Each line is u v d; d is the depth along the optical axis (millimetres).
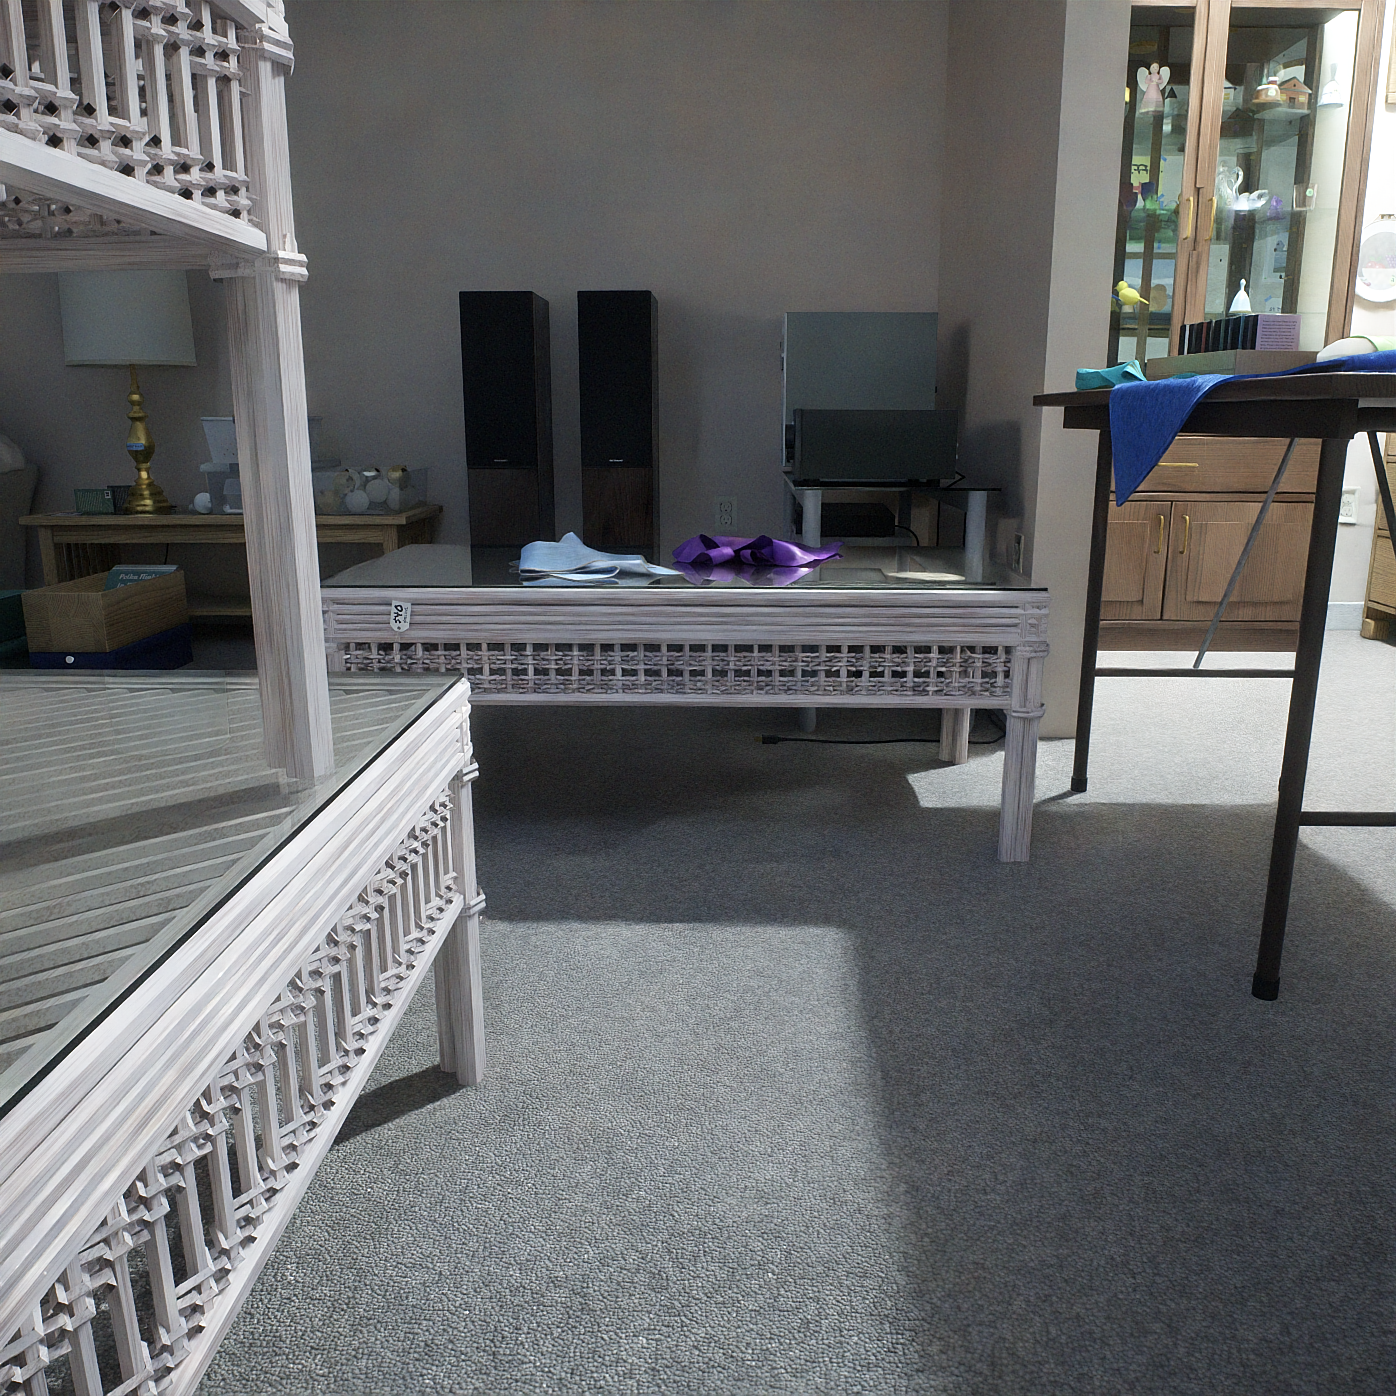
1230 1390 788
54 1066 439
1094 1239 939
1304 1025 1272
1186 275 3071
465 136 3393
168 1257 539
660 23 3306
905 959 1434
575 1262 915
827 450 2358
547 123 3379
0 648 2761
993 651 1939
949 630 1668
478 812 1966
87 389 3596
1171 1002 1325
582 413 3240
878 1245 934
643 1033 1261
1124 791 2078
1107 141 2149
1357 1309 859
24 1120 412
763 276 3468
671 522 3653
